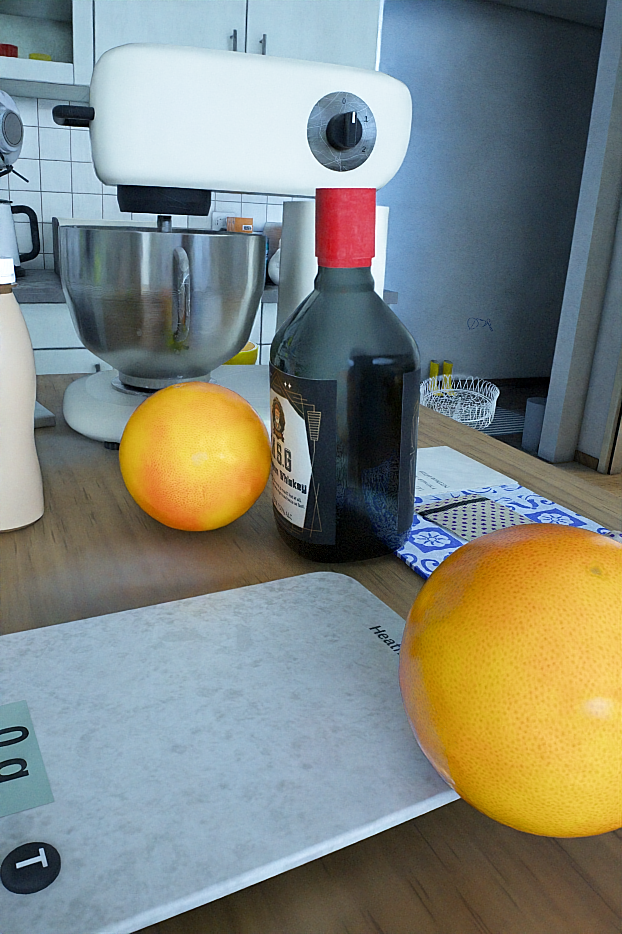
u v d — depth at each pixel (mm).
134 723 279
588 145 3266
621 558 217
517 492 593
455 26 4338
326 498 432
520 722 194
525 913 227
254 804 244
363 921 222
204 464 439
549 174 4968
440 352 5084
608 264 3405
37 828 227
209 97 610
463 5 4313
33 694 292
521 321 5286
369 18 2230
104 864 216
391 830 258
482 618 208
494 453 705
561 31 4639
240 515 480
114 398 681
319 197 408
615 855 251
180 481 440
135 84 592
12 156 765
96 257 615
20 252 2358
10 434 457
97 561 444
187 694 299
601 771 190
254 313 702
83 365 2009
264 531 501
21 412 459
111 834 228
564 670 192
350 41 2231
